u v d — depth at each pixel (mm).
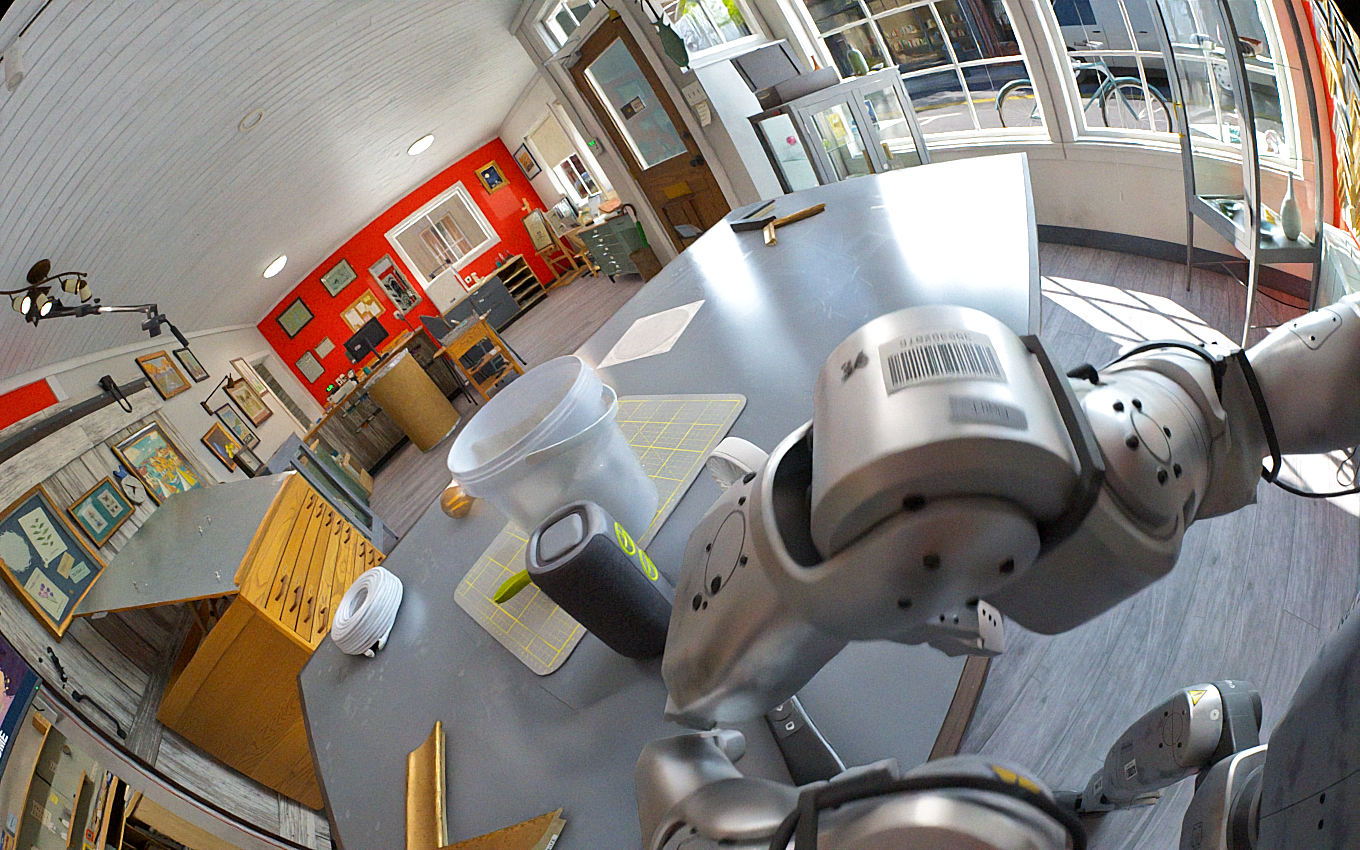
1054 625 88
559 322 5289
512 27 2531
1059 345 1475
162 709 921
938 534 72
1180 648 642
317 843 1273
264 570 1280
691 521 538
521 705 455
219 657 1056
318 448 3855
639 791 179
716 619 132
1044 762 706
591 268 6054
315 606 1463
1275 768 77
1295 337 72
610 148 3090
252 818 1058
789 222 1167
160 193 1166
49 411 952
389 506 3886
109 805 1020
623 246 4275
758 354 733
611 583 357
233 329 4226
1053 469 63
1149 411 77
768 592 117
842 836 75
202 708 1032
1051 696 797
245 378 3918
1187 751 209
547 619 530
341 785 472
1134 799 347
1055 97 1306
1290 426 82
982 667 275
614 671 437
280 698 1216
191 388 2724
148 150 840
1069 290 1635
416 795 388
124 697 841
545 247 6798
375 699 577
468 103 3863
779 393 631
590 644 476
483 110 4461
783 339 730
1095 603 77
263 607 1153
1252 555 599
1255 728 153
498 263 6794
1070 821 55
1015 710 829
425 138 3989
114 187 786
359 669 655
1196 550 739
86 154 482
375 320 4627
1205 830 129
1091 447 64
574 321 4963
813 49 2176
